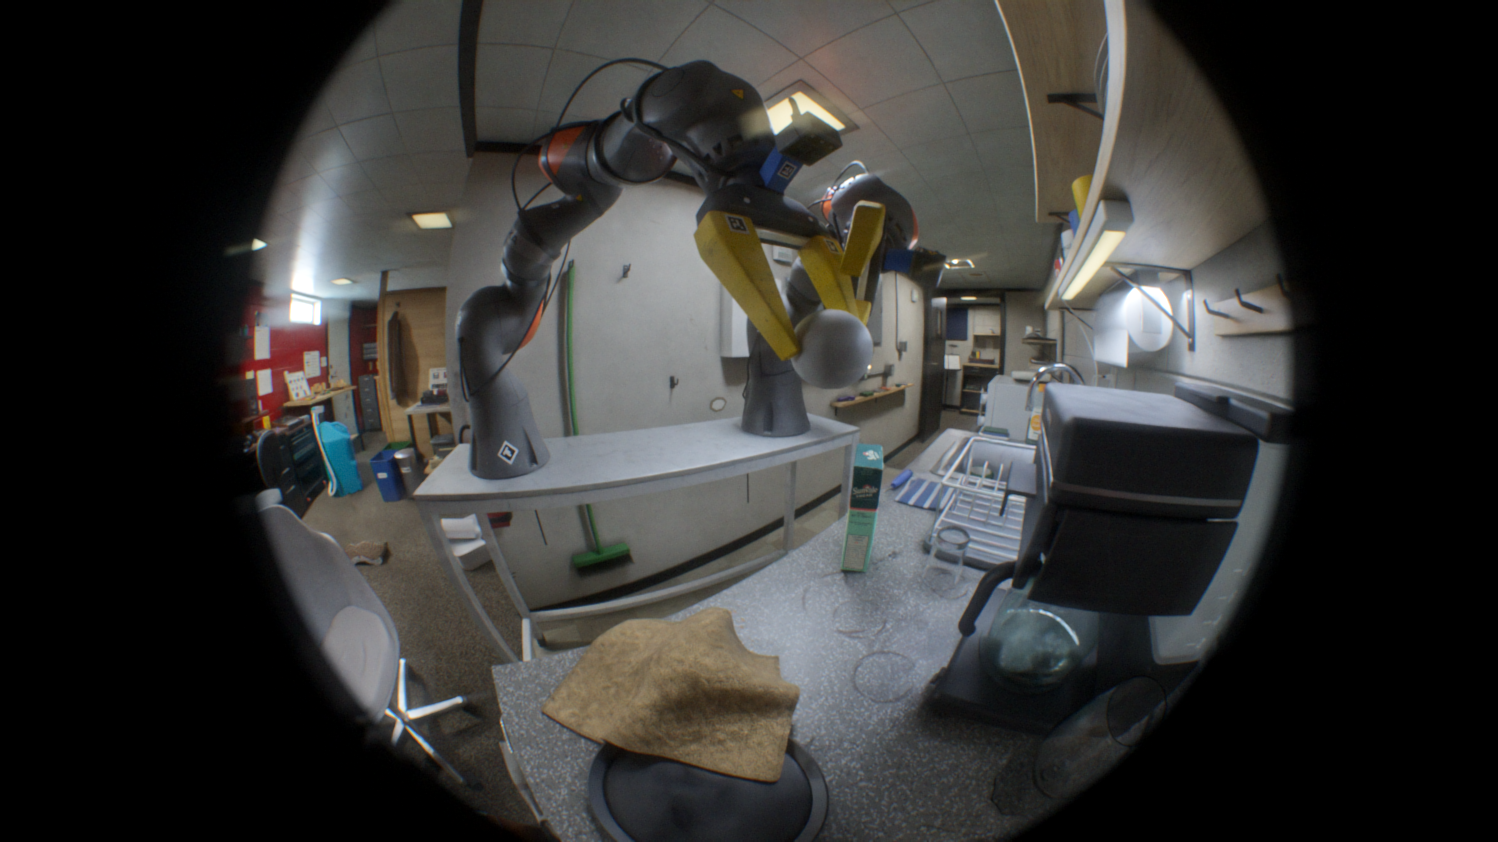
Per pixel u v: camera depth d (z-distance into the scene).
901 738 0.112
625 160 0.343
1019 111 0.521
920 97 0.634
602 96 0.619
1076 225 0.308
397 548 0.688
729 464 0.753
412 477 1.261
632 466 0.674
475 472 0.470
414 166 0.465
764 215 0.238
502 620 0.723
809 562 0.408
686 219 1.292
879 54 0.491
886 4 0.310
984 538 0.393
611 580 1.121
